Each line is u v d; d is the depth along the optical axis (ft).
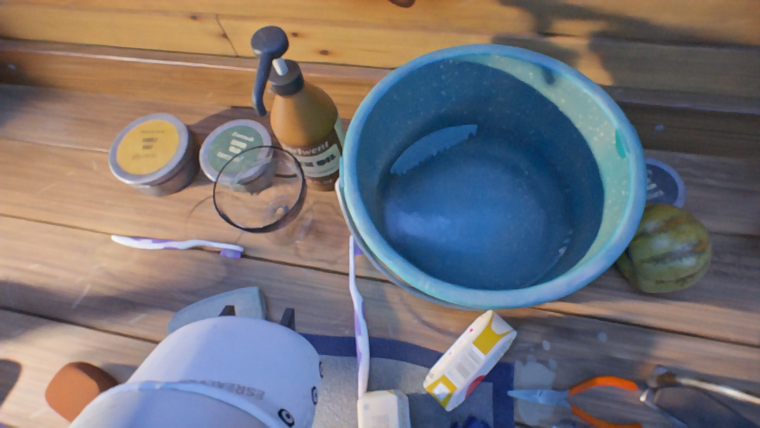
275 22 1.562
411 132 1.441
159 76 1.913
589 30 1.318
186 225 1.798
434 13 1.376
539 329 1.467
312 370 0.537
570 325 1.461
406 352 1.481
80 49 1.896
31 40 1.985
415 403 1.413
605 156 1.147
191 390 0.386
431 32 1.455
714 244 1.518
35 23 1.857
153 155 1.782
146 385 0.388
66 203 1.917
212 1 1.524
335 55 1.660
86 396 1.436
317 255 1.674
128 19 1.707
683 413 1.280
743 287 1.448
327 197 1.777
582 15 1.273
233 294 1.527
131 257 1.765
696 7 1.178
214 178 1.718
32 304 1.727
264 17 1.565
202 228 1.783
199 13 1.615
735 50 1.283
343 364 1.489
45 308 1.713
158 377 0.455
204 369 0.460
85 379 1.461
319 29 1.547
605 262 0.941
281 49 1.134
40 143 2.099
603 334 1.437
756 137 1.502
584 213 1.240
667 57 1.354
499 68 1.267
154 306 1.663
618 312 1.461
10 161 2.058
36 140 2.095
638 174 1.018
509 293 0.938
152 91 2.048
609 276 1.514
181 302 1.657
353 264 1.606
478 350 1.313
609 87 1.496
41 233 1.865
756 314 1.409
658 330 1.425
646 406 1.337
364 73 1.650
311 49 1.656
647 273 1.287
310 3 1.441
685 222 1.262
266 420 0.401
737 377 1.341
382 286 1.593
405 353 1.480
